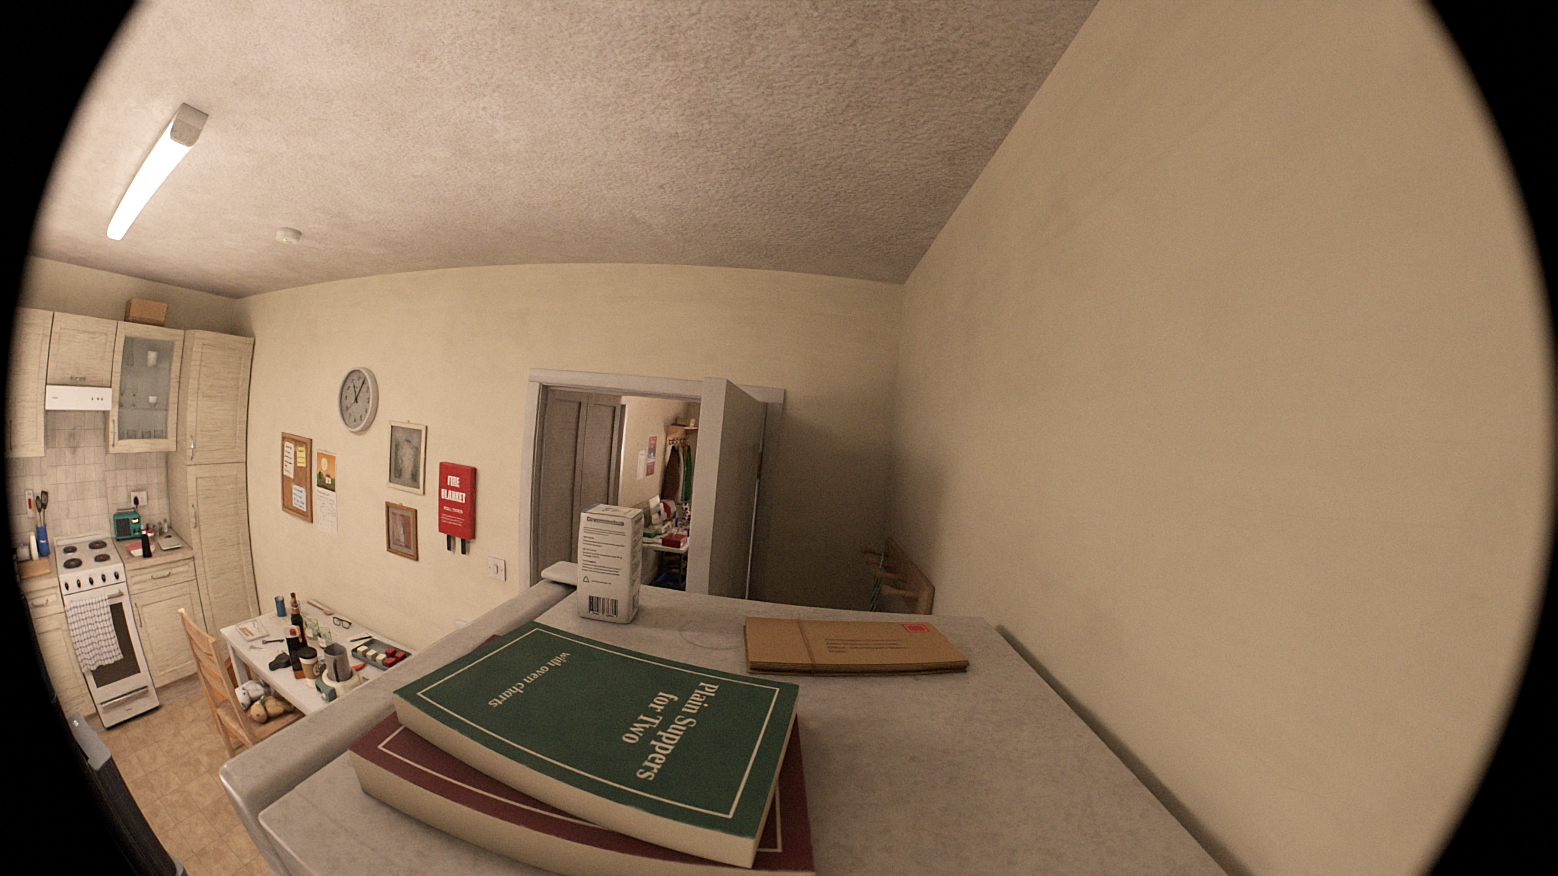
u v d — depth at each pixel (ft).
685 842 0.535
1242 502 0.754
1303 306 0.567
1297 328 0.592
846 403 5.367
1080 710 1.232
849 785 0.868
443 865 0.430
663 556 19.096
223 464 5.074
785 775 0.765
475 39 1.539
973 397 2.784
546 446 5.688
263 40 0.784
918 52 1.726
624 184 3.382
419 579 5.599
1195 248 0.920
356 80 1.518
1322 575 0.482
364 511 5.630
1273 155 0.562
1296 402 0.604
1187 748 0.721
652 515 15.963
